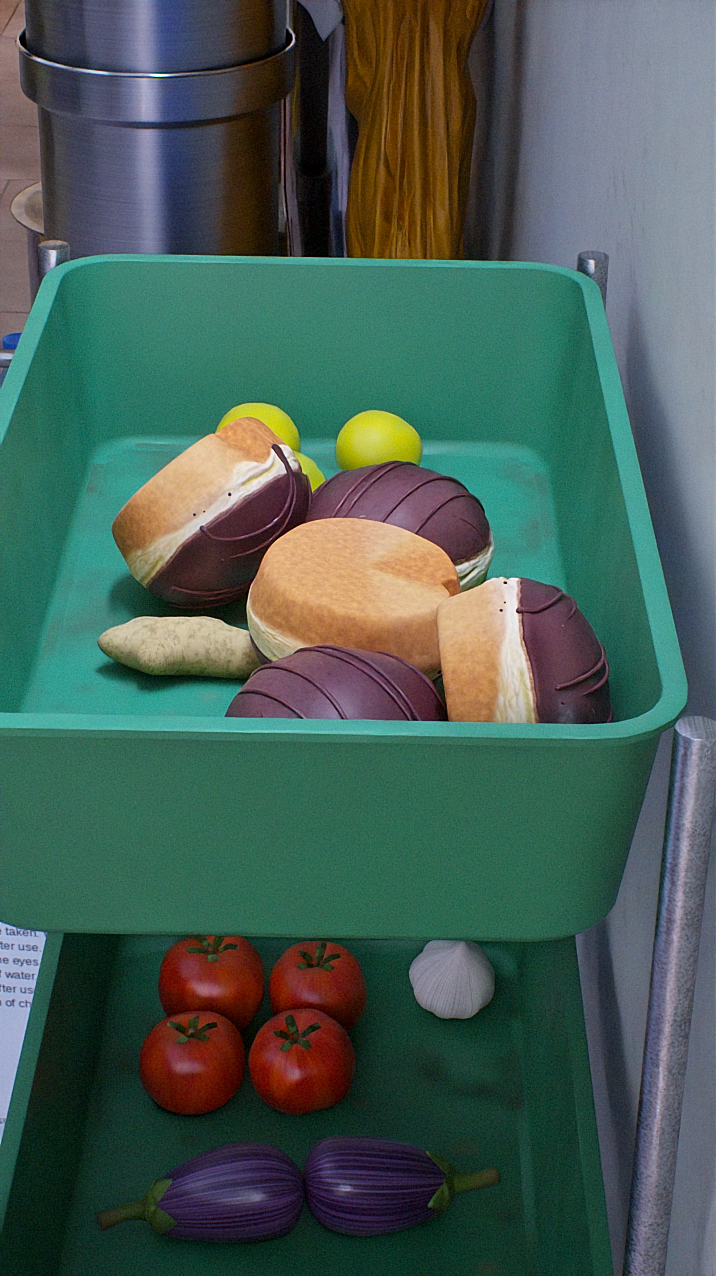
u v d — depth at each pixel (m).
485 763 0.784
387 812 0.798
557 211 1.689
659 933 0.805
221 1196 1.119
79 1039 1.222
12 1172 1.046
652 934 1.052
